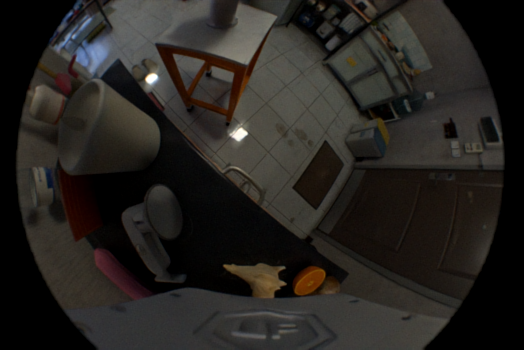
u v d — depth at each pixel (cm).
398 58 62.2
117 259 12.5
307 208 126.4
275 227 21.4
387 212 75.8
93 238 11.4
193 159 18.1
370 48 75.3
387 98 101.7
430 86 62.1
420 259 31.2
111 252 12.8
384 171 101.9
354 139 125.9
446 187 35.6
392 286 35.4
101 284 7.4
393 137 112.4
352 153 142.3
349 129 143.7
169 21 83.3
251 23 37.1
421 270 25.8
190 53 34.4
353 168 144.5
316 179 128.3
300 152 123.9
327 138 133.1
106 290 7.4
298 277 20.0
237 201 19.8
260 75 113.7
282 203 119.2
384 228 69.8
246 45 36.8
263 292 15.7
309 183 126.1
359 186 119.4
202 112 100.8
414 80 79.0
